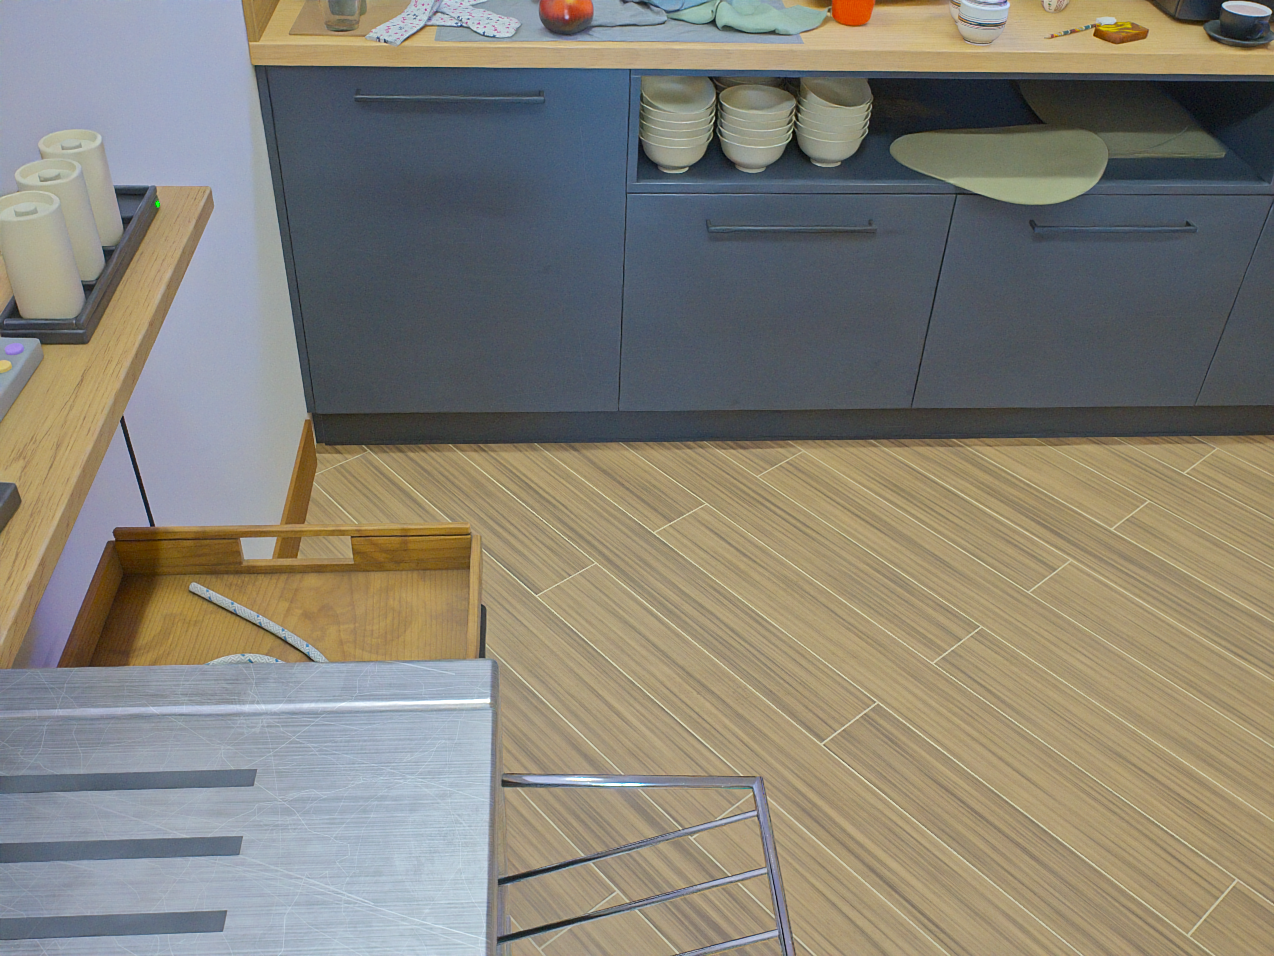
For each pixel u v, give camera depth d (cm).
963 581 248.3
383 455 275.0
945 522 262.7
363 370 260.0
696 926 185.8
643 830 199.0
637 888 190.6
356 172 233.0
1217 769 212.5
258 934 41.4
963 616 240.3
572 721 216.4
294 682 50.2
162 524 162.8
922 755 212.9
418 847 44.3
